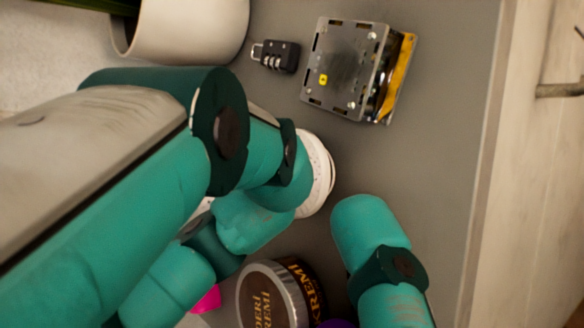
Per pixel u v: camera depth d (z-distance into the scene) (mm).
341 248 106
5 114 145
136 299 87
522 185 257
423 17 211
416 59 215
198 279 94
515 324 304
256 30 344
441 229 206
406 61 217
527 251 294
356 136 253
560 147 319
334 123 269
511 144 227
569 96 231
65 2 289
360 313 90
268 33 329
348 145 259
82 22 397
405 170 223
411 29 217
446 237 204
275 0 320
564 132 320
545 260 346
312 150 244
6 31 355
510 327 294
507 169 229
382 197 237
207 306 403
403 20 221
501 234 241
